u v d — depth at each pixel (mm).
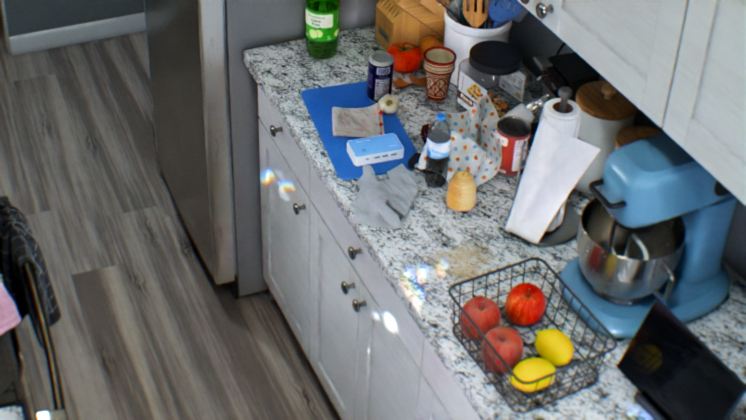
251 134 2957
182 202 3394
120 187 3728
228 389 2952
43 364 2990
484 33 2578
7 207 2373
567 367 1745
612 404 1795
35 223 3537
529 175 2118
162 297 3265
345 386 2668
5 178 3739
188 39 2874
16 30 4425
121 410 2861
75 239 3478
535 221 2150
